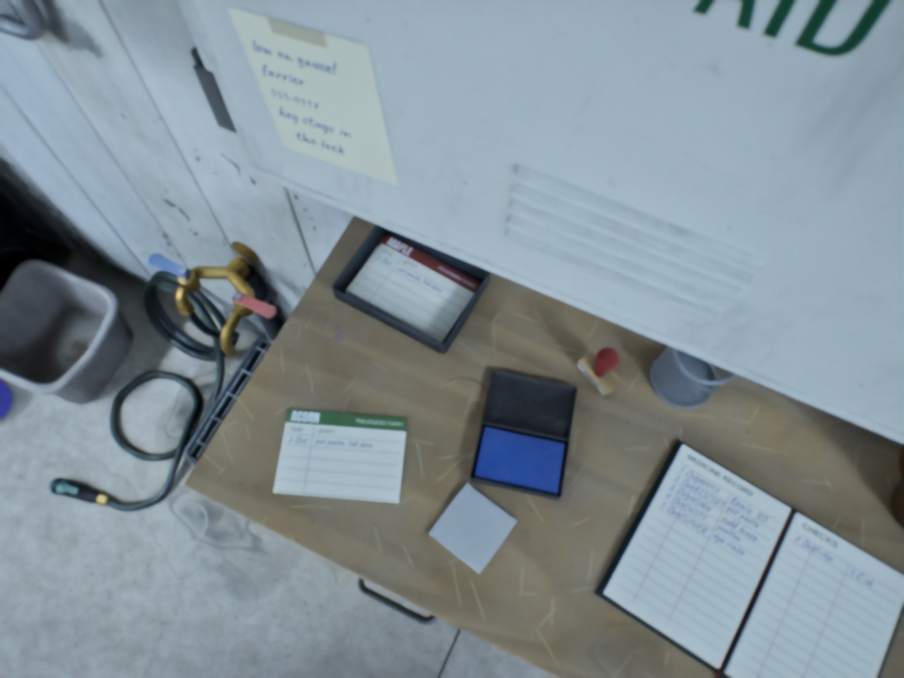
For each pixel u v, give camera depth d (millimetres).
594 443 835
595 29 296
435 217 490
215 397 1775
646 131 333
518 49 325
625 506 804
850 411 463
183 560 1630
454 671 1536
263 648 1552
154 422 1771
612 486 813
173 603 1590
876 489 813
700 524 786
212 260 1493
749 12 258
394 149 440
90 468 1720
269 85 440
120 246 1719
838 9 242
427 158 433
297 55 401
